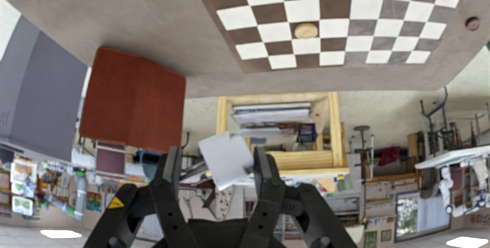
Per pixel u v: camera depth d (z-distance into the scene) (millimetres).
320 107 1924
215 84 526
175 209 123
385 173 5242
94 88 354
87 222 6411
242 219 128
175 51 403
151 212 146
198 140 4352
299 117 1901
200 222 125
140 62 409
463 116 2711
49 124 877
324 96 1715
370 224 4990
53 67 890
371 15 284
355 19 299
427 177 3128
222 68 460
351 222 4835
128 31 342
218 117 1792
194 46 390
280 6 293
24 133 727
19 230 3552
